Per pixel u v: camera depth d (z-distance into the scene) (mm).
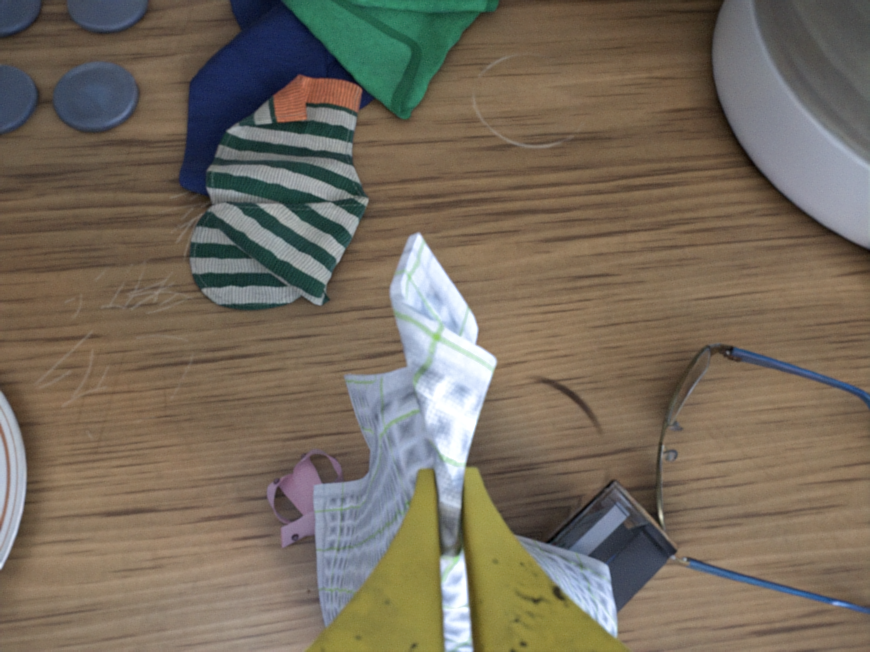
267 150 508
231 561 417
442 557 153
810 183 495
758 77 496
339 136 519
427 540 134
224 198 486
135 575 411
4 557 391
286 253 465
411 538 135
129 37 546
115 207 494
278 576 416
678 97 555
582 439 455
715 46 555
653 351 479
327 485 410
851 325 494
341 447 444
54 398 445
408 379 190
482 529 137
